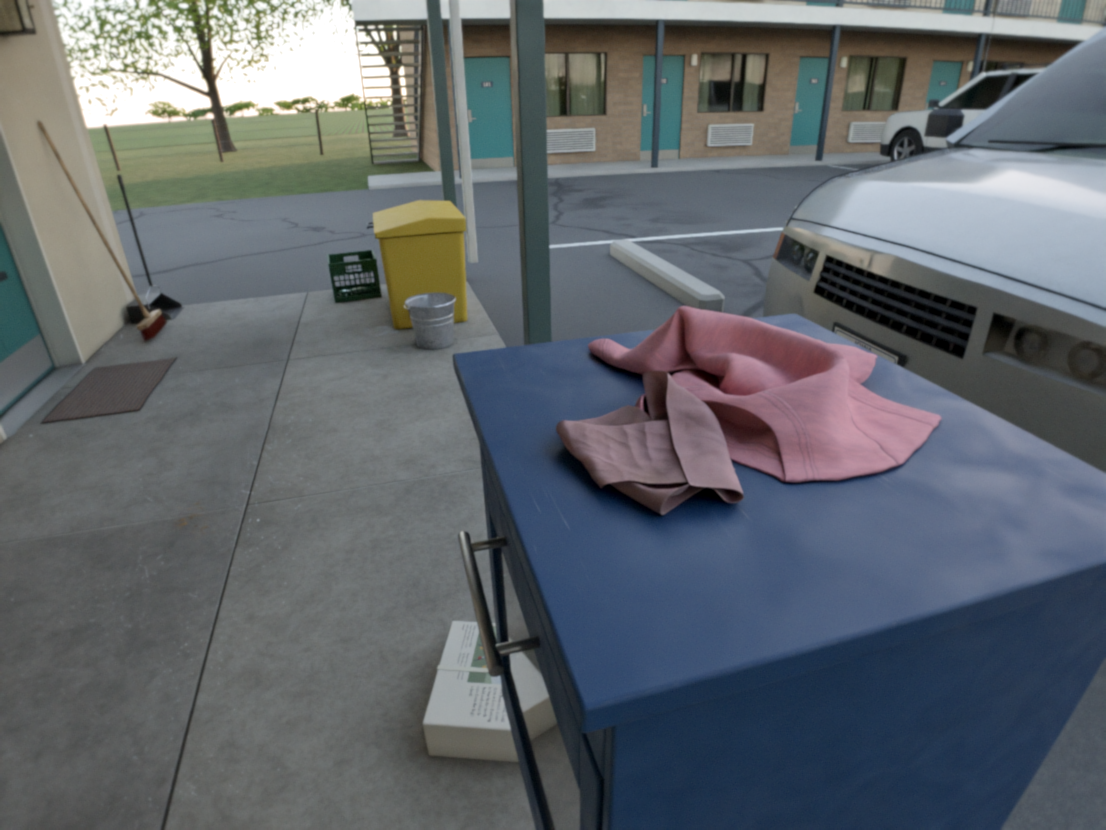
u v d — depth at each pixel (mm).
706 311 576
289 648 1577
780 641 307
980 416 511
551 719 825
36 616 1681
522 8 1808
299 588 1778
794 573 351
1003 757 460
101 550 1945
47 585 1797
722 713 324
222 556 1911
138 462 2441
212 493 2230
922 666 360
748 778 363
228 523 2065
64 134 3526
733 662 297
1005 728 436
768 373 514
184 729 1365
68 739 1336
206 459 2449
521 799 1215
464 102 4245
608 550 374
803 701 340
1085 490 411
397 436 2578
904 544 369
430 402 2859
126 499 2205
